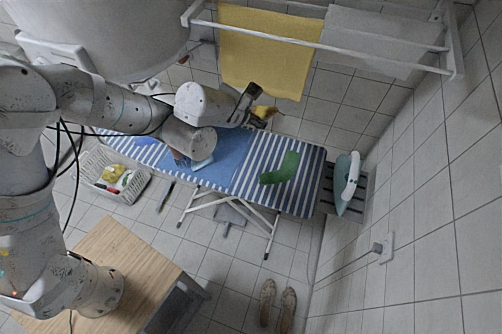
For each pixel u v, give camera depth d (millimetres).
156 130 674
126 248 929
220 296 1658
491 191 458
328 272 1414
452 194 563
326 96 1135
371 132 1214
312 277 1722
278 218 1928
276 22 677
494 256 413
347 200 1003
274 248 1826
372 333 729
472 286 438
